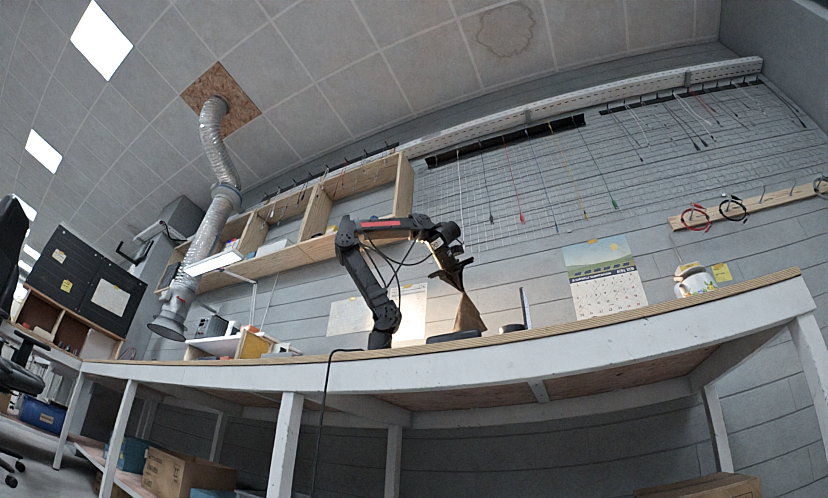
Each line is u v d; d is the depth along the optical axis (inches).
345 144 112.28
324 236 74.25
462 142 85.34
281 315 77.79
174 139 107.28
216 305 94.05
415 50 84.20
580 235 55.84
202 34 75.83
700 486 19.27
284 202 95.92
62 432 48.56
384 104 99.21
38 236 164.32
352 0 72.11
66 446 70.04
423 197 79.29
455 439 45.91
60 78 76.14
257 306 84.07
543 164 68.98
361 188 90.87
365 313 66.85
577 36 76.14
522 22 75.17
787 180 40.19
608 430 37.47
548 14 72.34
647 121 62.74
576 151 66.99
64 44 66.26
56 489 33.65
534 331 22.09
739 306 16.15
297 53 84.30
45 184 121.18
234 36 77.87
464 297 39.67
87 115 92.03
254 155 116.02
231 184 103.66
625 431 36.33
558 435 40.13
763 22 45.01
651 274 46.18
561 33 76.21
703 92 59.36
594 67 81.43
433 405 44.33
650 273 46.34
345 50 84.20
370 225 38.74
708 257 42.62
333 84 93.26
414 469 45.49
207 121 88.41
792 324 14.17
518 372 21.13
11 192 123.52
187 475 38.47
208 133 89.31
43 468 39.65
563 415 40.19
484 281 59.41
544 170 67.91
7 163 104.24
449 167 81.67
